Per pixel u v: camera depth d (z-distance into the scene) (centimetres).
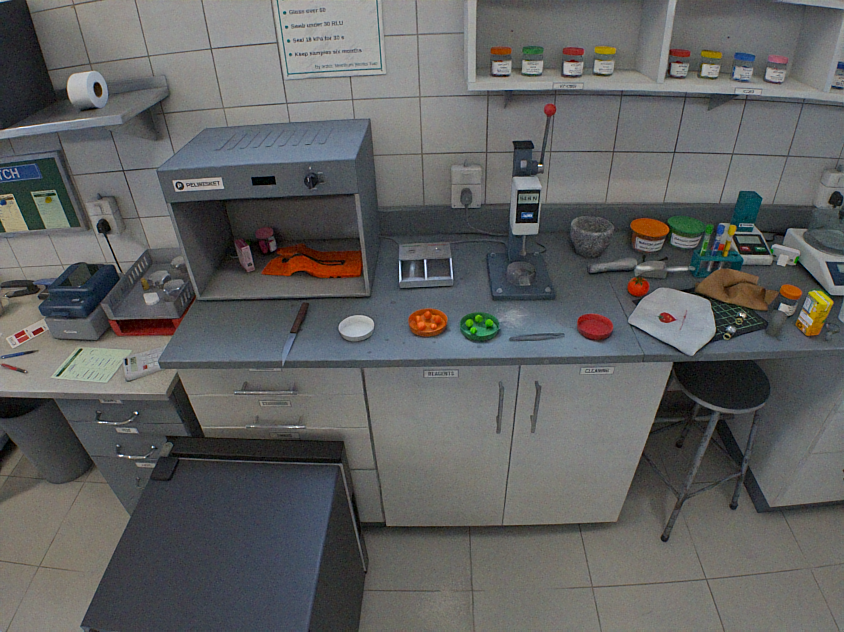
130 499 178.1
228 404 142.8
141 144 160.8
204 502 125.8
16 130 127.4
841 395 139.4
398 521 175.1
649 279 149.2
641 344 126.2
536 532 183.8
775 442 172.0
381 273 156.8
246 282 152.4
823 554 166.2
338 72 147.3
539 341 128.7
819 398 149.0
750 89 127.5
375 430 147.5
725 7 132.0
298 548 115.6
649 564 170.8
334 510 127.1
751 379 156.5
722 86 127.8
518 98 151.3
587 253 159.0
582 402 139.4
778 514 181.4
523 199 131.8
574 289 146.3
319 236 171.7
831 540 170.1
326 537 118.4
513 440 148.9
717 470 200.0
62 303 153.0
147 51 143.7
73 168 165.3
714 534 177.7
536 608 161.5
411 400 140.0
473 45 125.7
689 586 163.1
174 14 137.6
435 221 172.6
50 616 158.6
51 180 166.2
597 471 157.2
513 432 146.9
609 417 142.8
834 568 161.4
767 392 151.4
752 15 132.6
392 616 161.5
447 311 140.1
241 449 137.8
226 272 157.5
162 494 127.7
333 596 123.3
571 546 178.5
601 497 165.4
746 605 155.5
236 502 125.8
